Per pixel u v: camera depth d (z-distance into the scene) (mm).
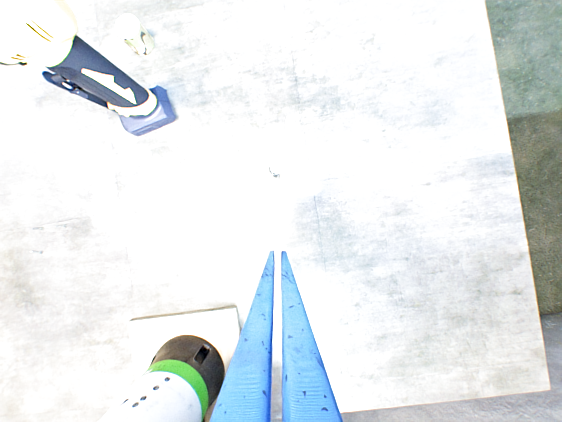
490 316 445
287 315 101
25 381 505
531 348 440
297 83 474
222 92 484
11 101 515
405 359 454
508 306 443
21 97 513
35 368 504
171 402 325
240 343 88
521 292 442
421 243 455
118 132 497
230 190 480
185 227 486
